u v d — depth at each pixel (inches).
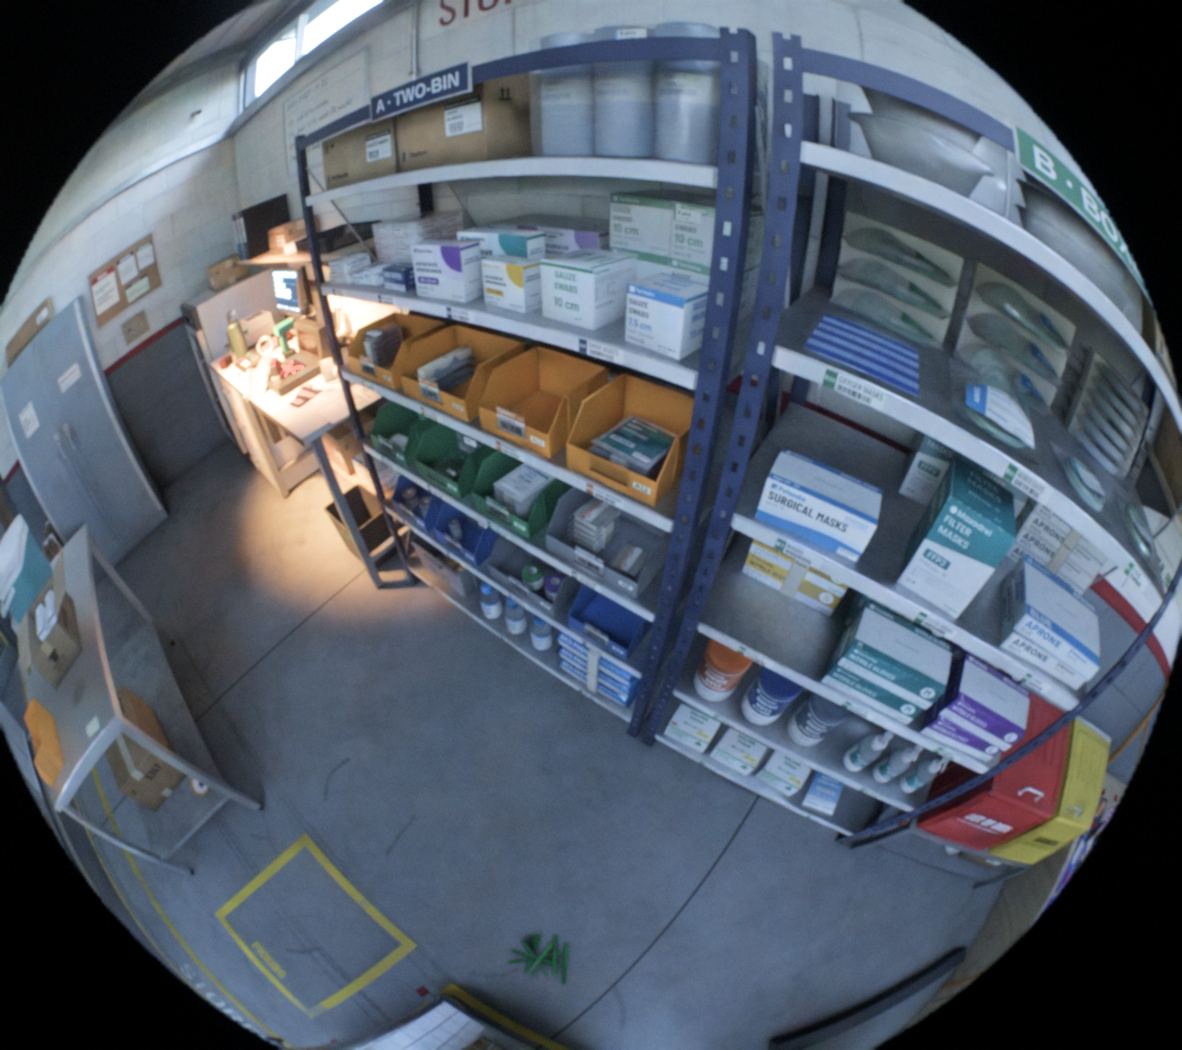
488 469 50.96
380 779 57.55
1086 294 7.82
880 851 45.13
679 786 57.84
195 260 83.61
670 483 35.58
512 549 61.99
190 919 29.05
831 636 36.81
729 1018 29.15
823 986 29.77
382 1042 20.33
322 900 41.60
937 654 28.31
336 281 44.14
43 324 38.64
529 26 27.21
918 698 27.83
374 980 33.06
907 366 21.24
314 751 59.37
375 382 49.88
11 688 39.19
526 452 39.67
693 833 52.51
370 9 28.43
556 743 63.22
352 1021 25.29
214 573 83.86
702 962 37.61
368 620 77.78
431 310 35.90
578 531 46.77
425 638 75.67
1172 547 11.12
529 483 49.64
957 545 20.87
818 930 38.00
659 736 58.49
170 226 69.73
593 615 55.89
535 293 31.62
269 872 42.69
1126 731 18.33
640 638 51.87
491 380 40.39
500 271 30.94
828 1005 26.24
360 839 50.18
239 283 81.98
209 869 39.18
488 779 58.93
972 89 9.79
